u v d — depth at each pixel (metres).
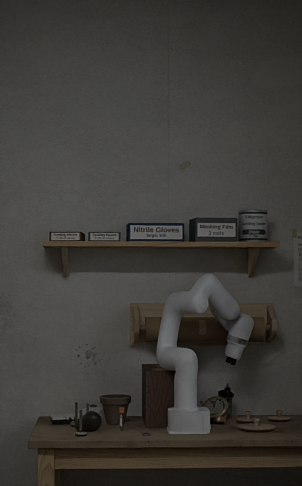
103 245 3.327
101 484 3.474
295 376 3.525
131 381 3.497
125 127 3.542
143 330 3.418
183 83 3.560
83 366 3.492
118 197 3.528
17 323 3.489
